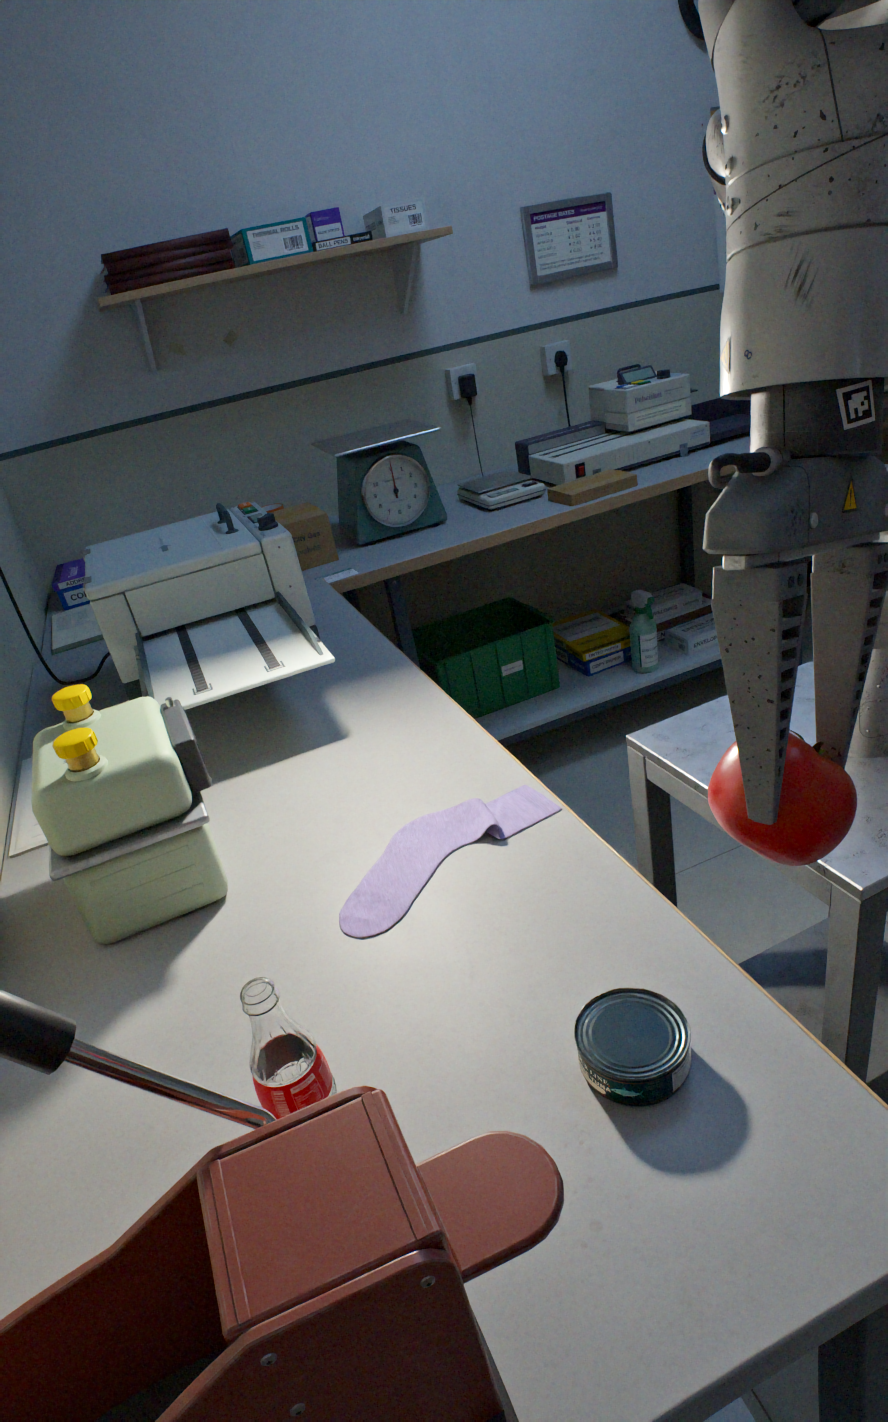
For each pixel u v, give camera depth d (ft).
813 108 0.917
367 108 7.016
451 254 7.743
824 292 0.952
